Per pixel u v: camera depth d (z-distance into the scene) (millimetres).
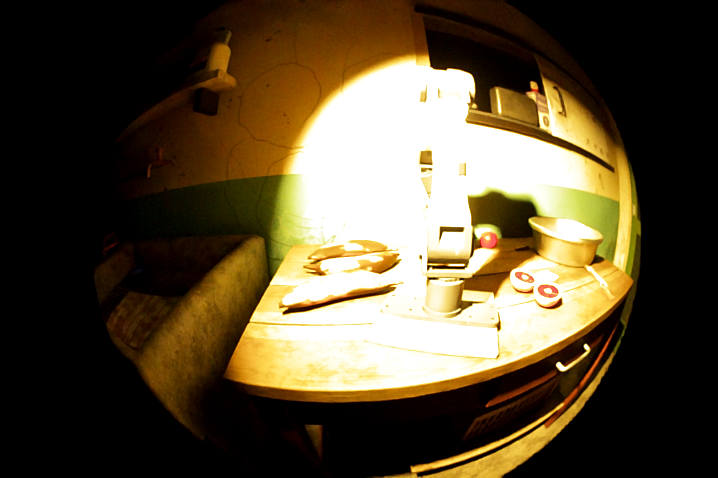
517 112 827
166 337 268
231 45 631
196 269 797
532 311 405
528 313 401
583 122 783
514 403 575
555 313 379
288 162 796
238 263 611
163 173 747
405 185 845
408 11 649
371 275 515
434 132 366
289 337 374
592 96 712
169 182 761
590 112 761
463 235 381
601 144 818
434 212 378
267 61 683
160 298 566
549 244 629
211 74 517
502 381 317
